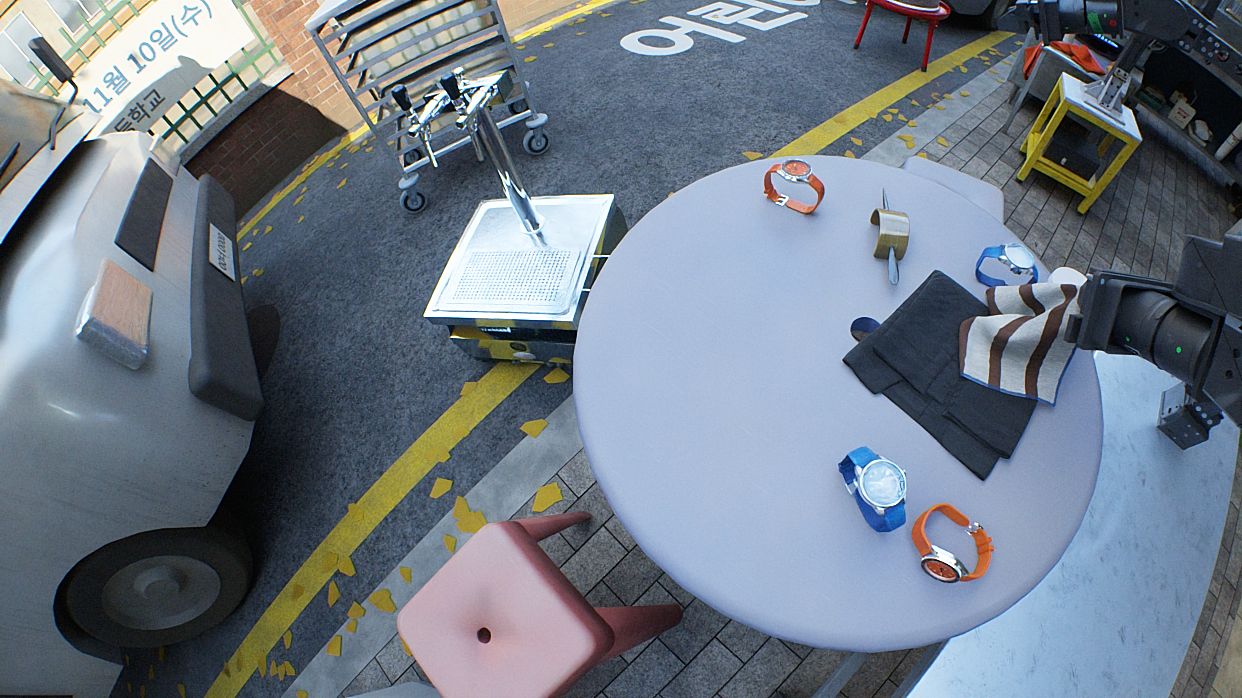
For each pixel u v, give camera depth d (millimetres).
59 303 266
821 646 361
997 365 451
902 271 517
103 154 431
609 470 423
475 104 650
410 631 542
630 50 2061
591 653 547
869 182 586
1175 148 1922
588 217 1088
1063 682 459
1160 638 462
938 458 421
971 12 2061
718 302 499
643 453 429
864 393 451
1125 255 1435
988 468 407
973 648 493
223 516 814
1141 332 253
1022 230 1459
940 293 484
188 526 628
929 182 590
